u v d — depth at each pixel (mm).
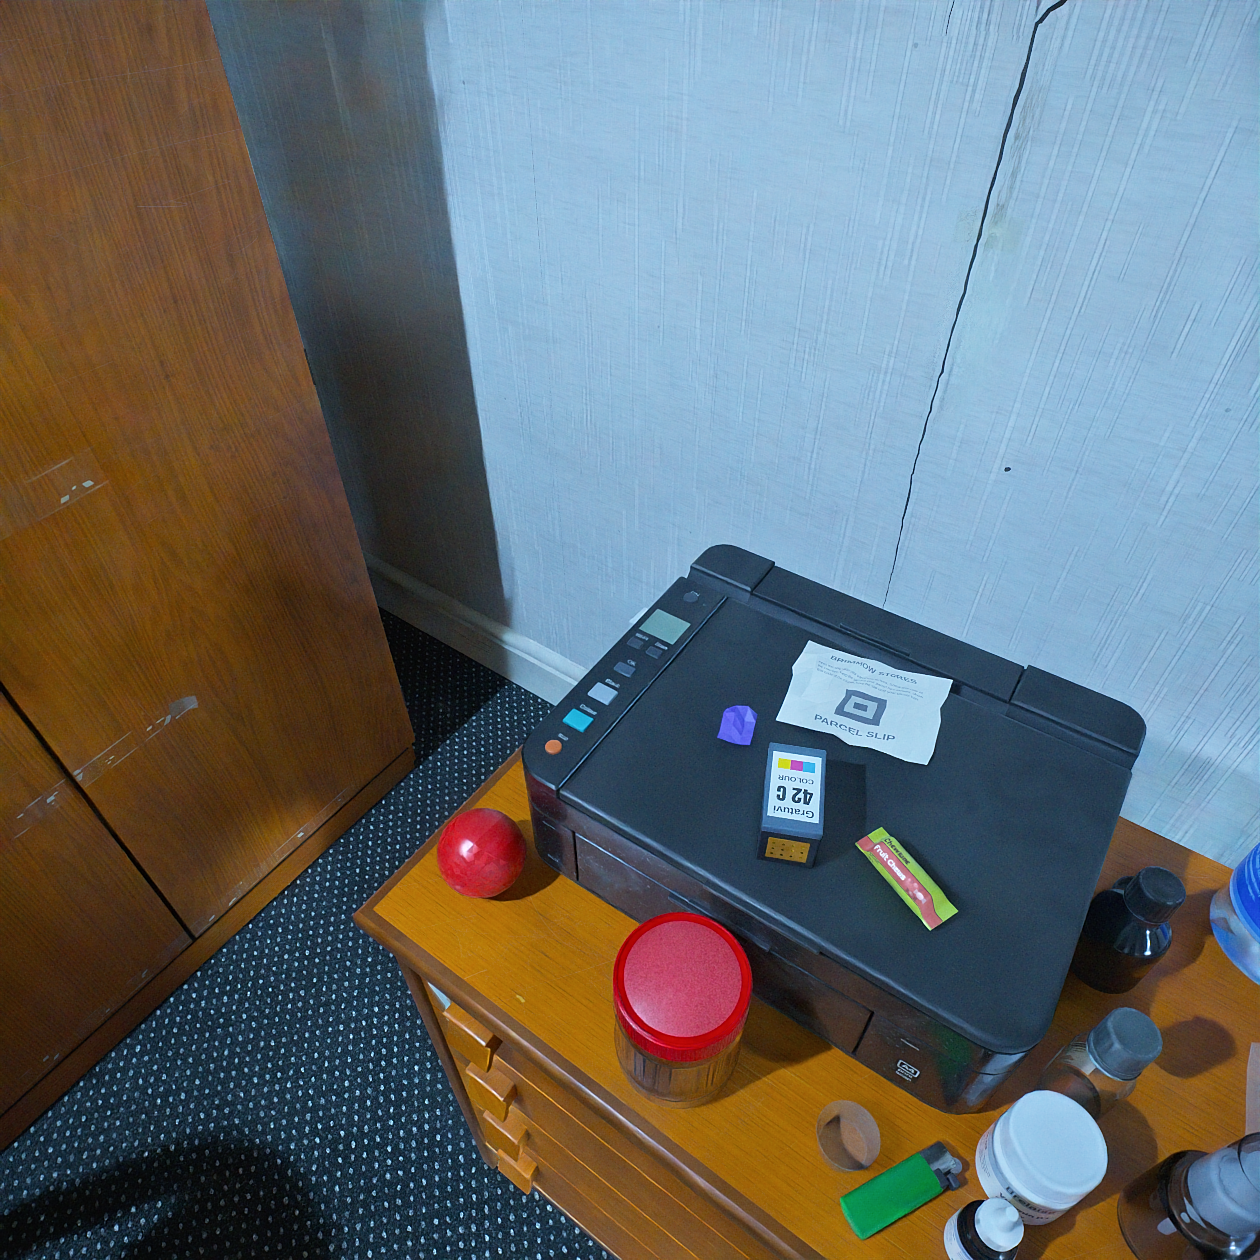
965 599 1039
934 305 857
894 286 869
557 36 923
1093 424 835
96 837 1094
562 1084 605
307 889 1456
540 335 1192
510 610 1660
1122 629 943
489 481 1458
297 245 1388
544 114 987
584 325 1136
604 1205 871
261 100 1242
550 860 681
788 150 852
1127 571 901
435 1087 1238
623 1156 699
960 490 959
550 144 1006
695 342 1049
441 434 1459
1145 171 698
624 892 638
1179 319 744
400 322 1351
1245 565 830
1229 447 779
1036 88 708
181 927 1285
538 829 661
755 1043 612
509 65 977
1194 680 929
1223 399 759
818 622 723
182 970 1330
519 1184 981
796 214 885
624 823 582
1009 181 757
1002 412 880
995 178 762
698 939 546
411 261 1256
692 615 723
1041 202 753
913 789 600
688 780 606
